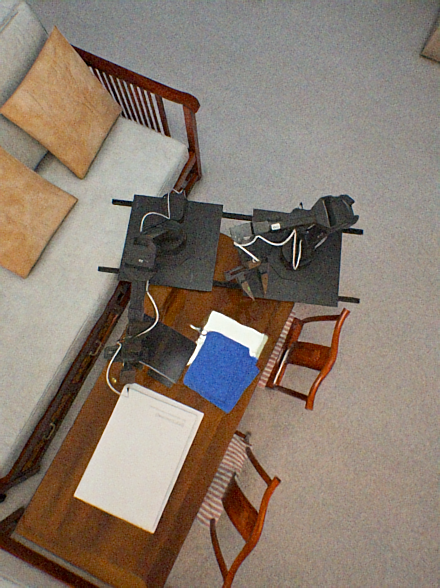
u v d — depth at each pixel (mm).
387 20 2483
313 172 2238
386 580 1793
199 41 2423
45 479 1359
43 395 1550
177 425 1384
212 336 1437
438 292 2096
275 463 1894
